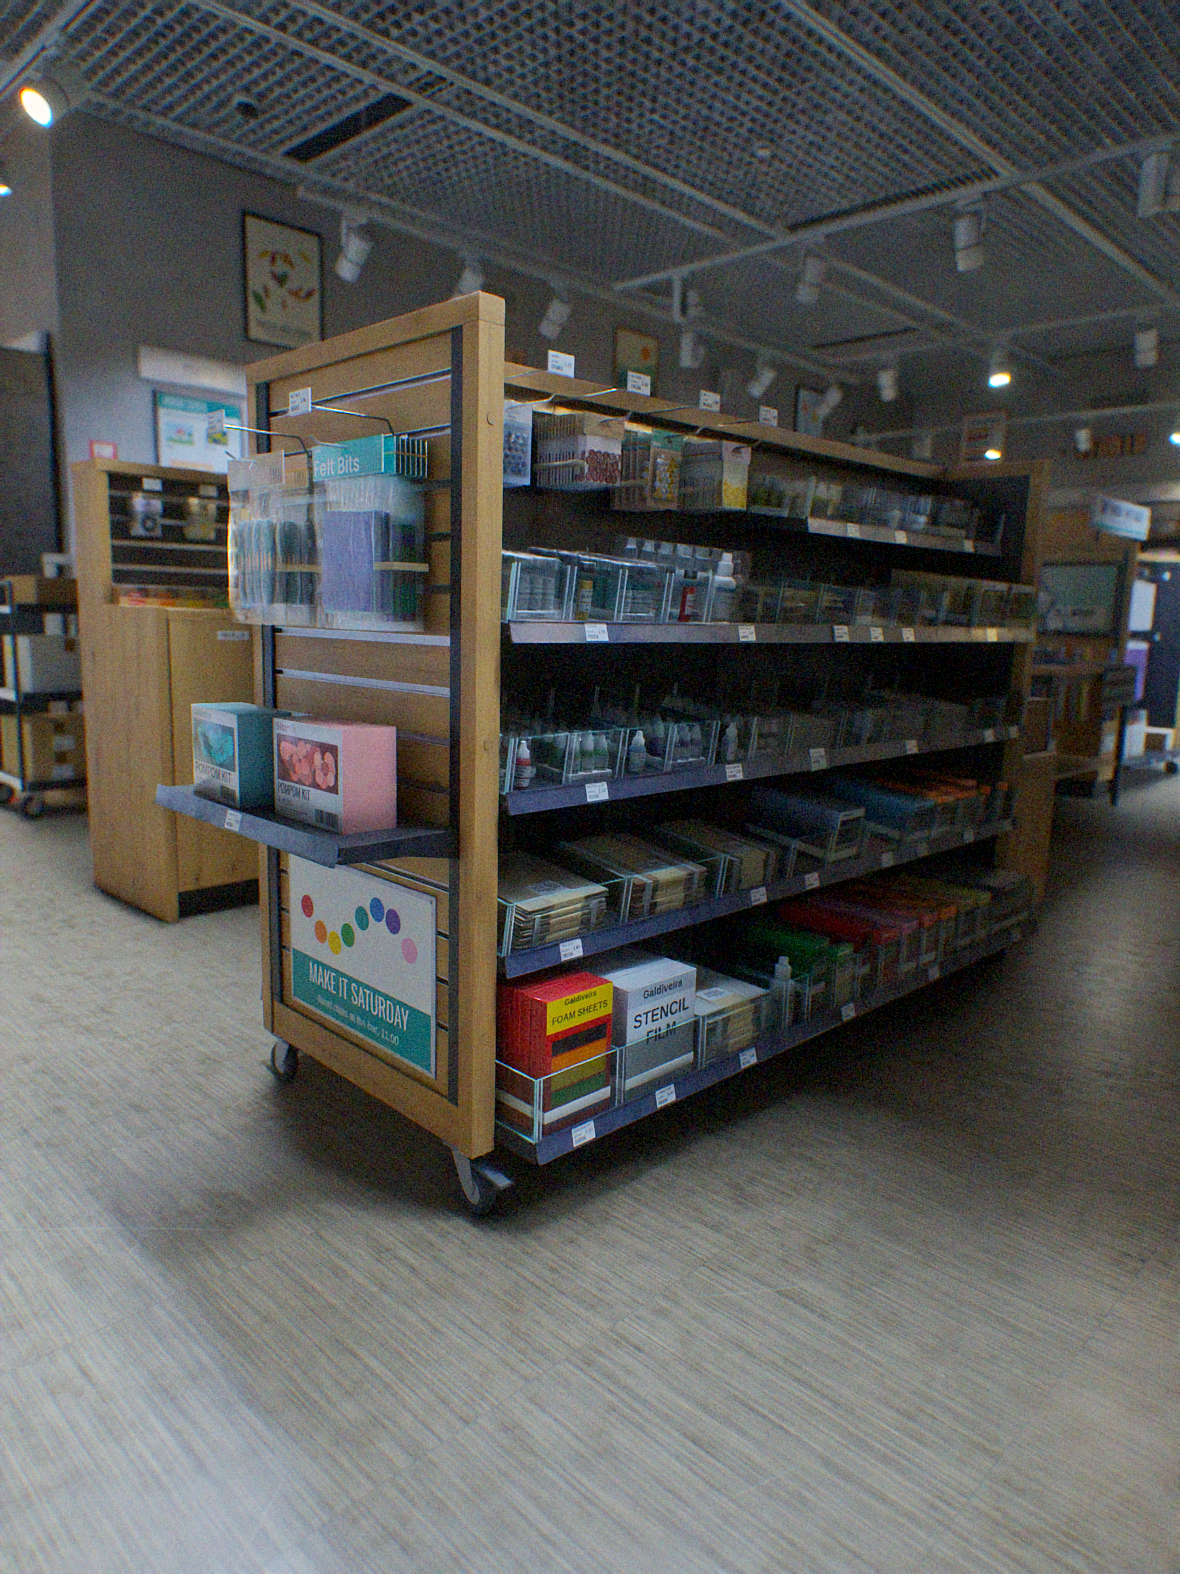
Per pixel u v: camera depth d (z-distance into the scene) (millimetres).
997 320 8965
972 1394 1277
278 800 1594
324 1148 1815
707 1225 1617
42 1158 1758
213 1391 1249
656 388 8975
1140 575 6618
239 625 3086
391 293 7026
